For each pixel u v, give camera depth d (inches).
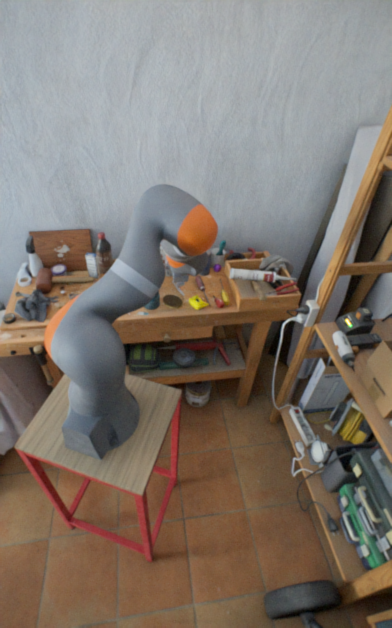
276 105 58.30
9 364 61.57
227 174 65.36
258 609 57.37
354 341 53.25
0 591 58.06
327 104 59.29
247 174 65.87
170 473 68.11
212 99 56.38
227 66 53.47
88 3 46.57
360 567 55.24
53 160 59.27
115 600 57.57
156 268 34.19
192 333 64.73
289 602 50.02
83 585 58.86
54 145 57.68
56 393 47.41
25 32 47.72
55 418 44.63
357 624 56.60
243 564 61.73
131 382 49.21
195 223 33.51
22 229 67.03
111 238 71.17
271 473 73.77
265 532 65.54
